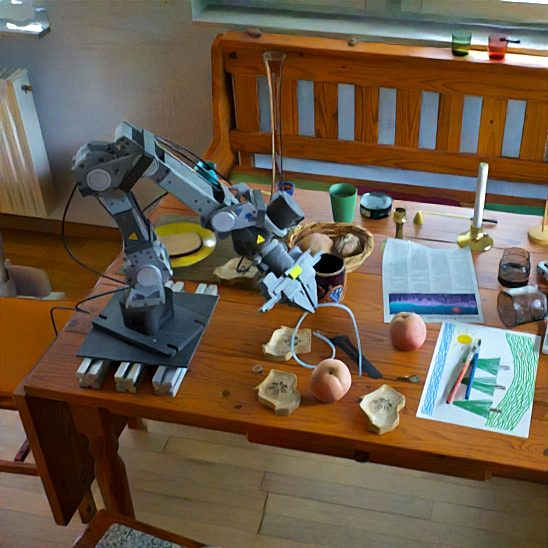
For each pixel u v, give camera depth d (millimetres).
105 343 1658
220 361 1686
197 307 1753
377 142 2748
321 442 1543
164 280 1616
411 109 2651
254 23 2687
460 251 2005
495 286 1896
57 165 3196
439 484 2366
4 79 2887
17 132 2983
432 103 2725
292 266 1630
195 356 1698
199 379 1643
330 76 2641
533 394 1616
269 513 2282
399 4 2708
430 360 1693
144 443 2481
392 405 1577
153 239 1622
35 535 2218
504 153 2777
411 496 2331
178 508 2292
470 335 1757
